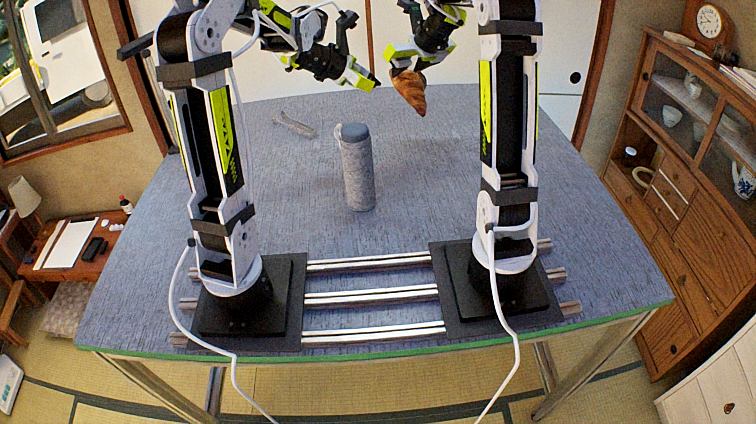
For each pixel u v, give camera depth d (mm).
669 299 515
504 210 451
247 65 1223
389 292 562
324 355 508
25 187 1232
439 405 1160
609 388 1111
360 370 1279
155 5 1003
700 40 879
